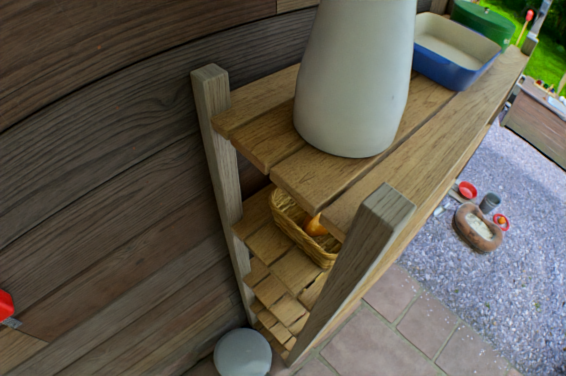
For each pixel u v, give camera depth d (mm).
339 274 349
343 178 344
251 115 414
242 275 876
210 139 448
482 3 7027
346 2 247
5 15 180
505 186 2258
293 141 381
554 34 5758
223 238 742
